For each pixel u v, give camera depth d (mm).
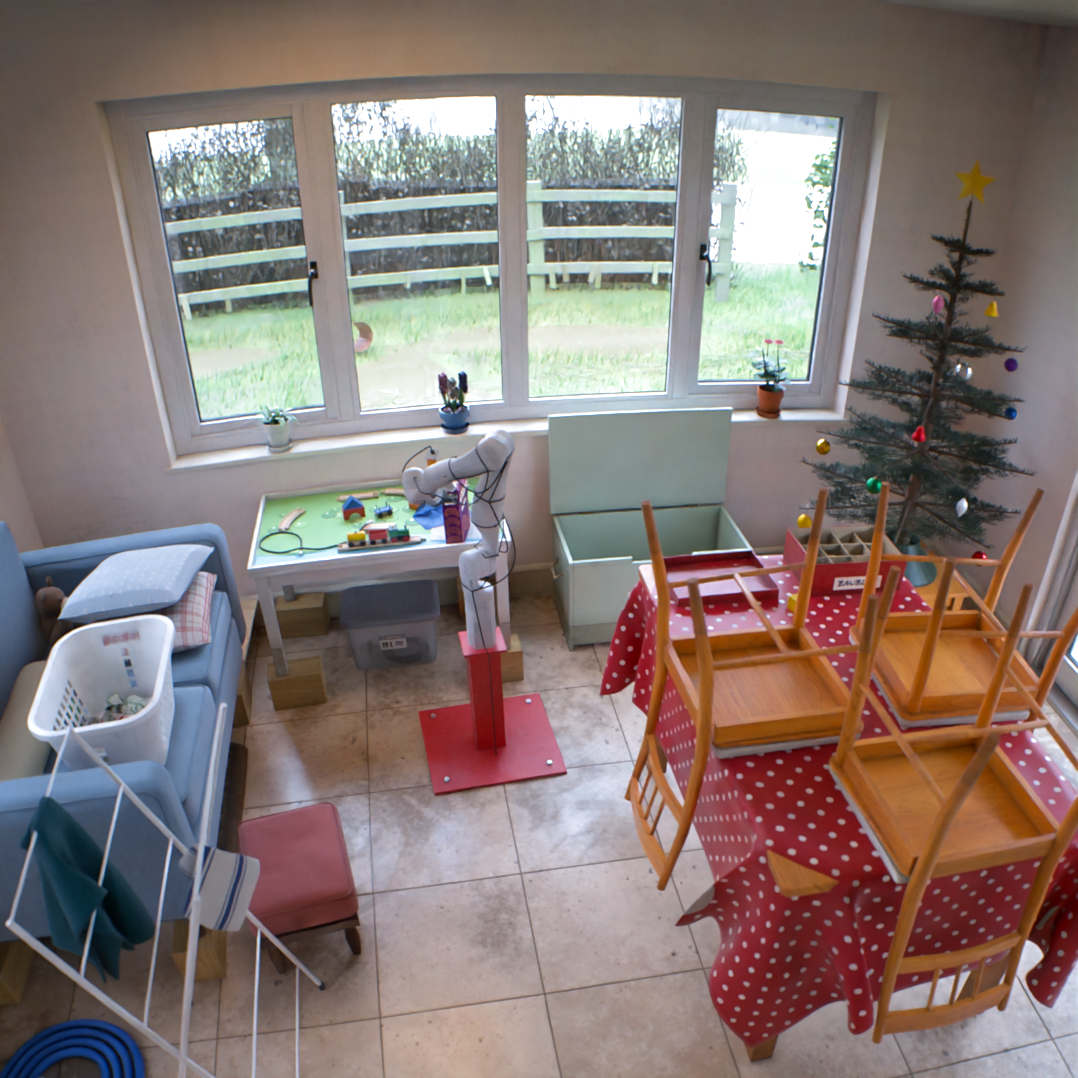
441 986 2582
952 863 1829
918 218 3194
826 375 3722
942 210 3183
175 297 2983
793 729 2150
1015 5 2182
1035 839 1868
